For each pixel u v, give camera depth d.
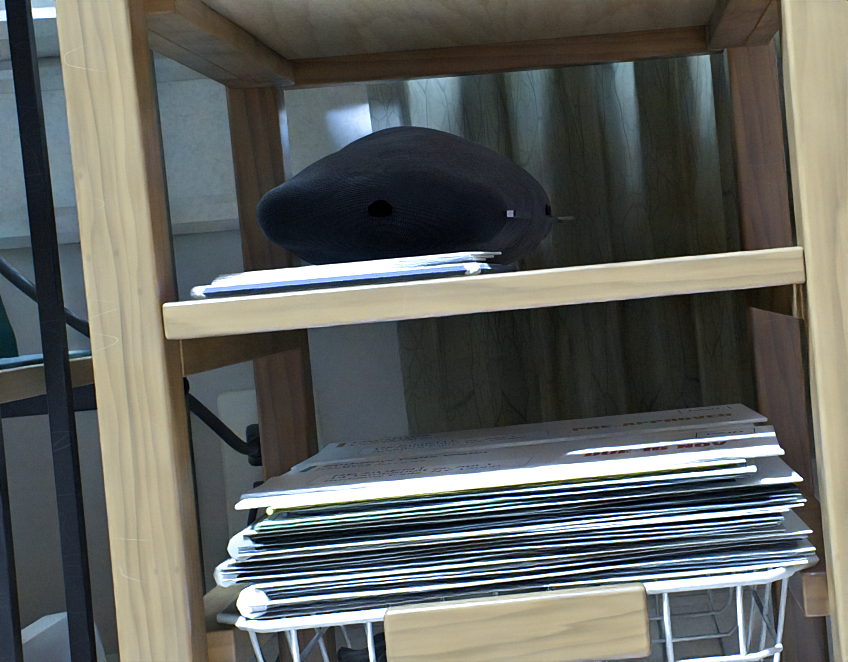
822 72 0.718
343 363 1.203
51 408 0.847
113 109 0.711
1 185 1.178
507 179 0.874
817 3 0.717
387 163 0.849
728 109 1.052
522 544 0.744
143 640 0.715
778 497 0.745
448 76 1.042
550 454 0.804
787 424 1.032
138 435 0.714
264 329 0.716
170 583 0.715
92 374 0.942
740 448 0.756
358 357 1.203
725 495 0.742
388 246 0.840
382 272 0.733
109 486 0.714
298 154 1.182
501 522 0.741
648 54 1.035
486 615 0.716
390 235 0.836
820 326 0.720
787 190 1.031
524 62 1.033
